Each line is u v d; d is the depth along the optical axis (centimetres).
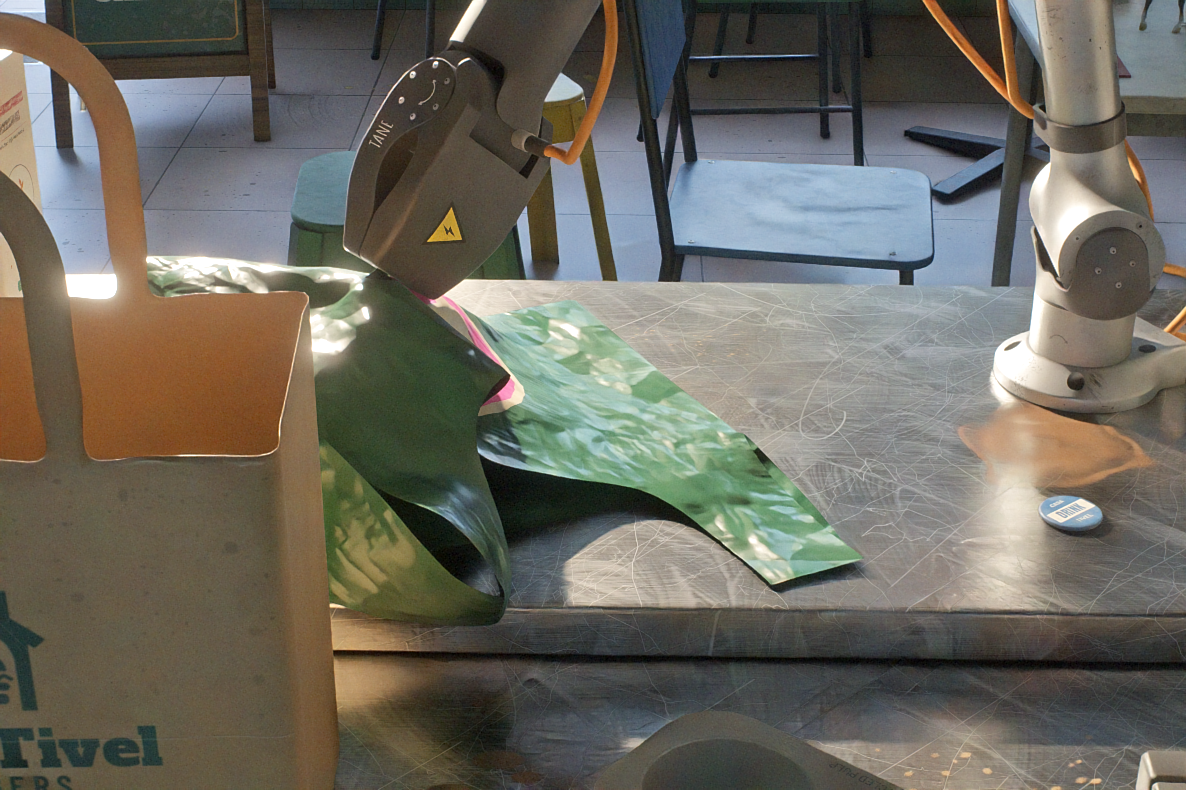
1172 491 110.9
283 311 82.8
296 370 77.4
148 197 417.1
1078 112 114.1
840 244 276.1
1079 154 115.3
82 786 75.6
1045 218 118.5
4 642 72.4
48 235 65.1
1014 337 126.4
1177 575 102.7
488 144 108.8
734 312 133.2
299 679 76.2
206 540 70.8
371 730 95.8
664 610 100.0
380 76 495.6
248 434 85.3
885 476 112.4
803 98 481.0
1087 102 113.7
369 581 98.3
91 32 439.2
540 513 108.2
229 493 69.9
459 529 96.2
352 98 479.2
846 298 135.4
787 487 110.5
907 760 93.8
